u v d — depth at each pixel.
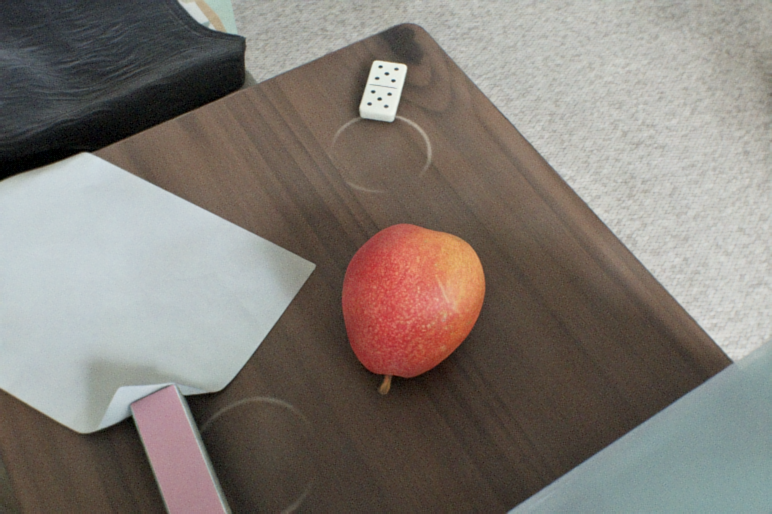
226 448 0.397
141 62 0.761
